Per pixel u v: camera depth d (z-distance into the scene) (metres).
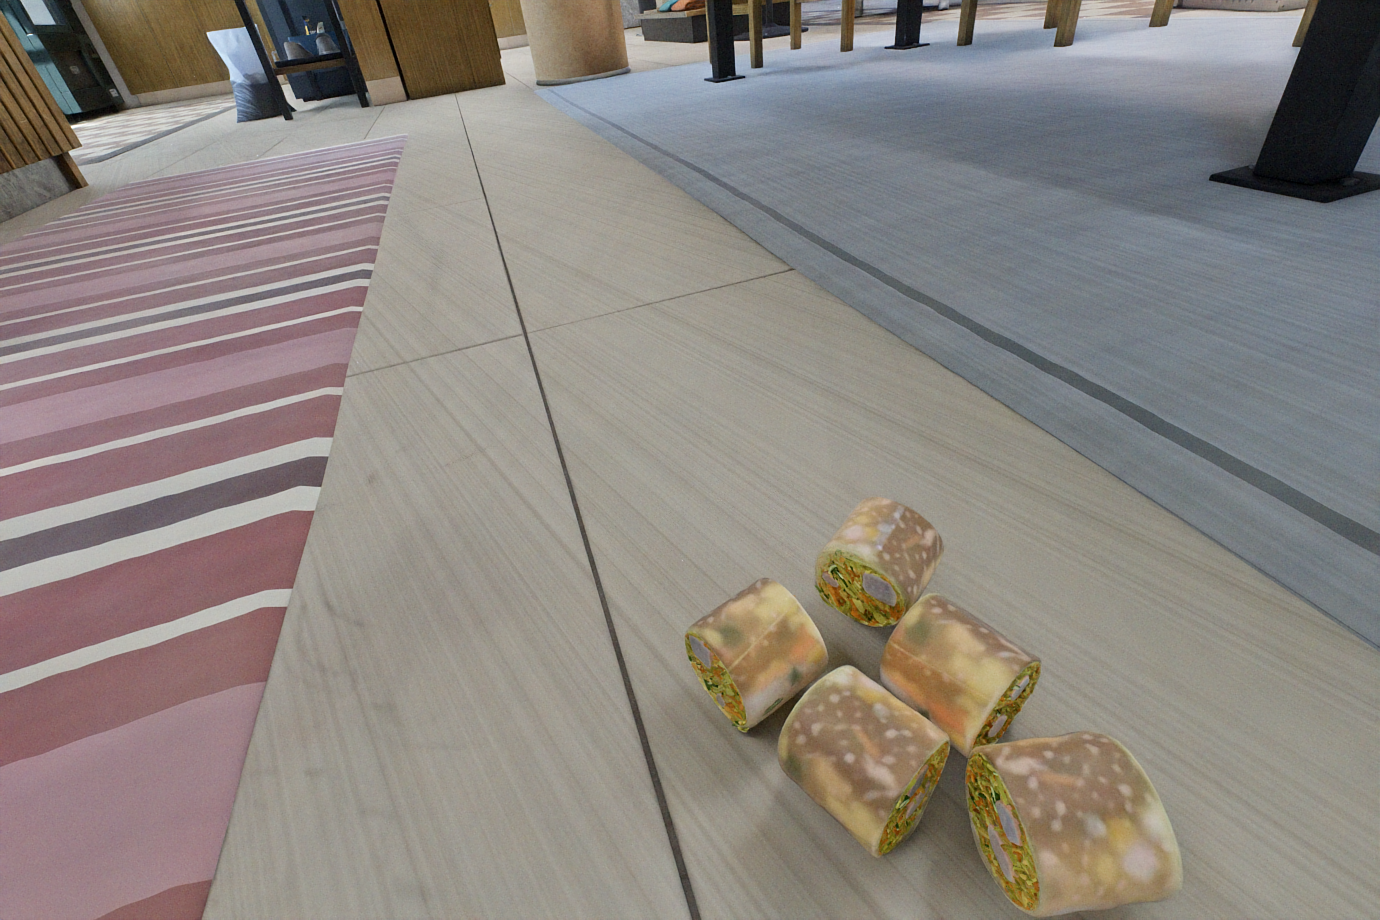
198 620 0.348
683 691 0.283
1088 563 0.313
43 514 0.454
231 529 0.412
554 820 0.245
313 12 3.394
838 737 0.211
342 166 1.554
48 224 1.396
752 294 0.633
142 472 0.485
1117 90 1.185
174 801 0.264
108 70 5.316
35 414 0.593
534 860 0.234
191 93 5.544
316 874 0.239
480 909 0.223
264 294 0.806
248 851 0.249
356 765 0.273
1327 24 0.609
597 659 0.302
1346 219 0.595
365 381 0.578
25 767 0.286
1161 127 0.936
